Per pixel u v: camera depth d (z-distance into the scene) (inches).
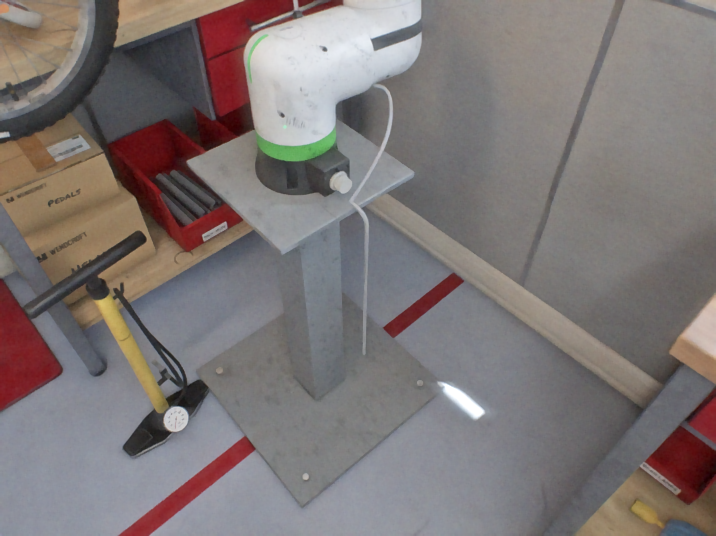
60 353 64.79
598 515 44.88
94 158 55.06
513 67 51.13
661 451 48.25
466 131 59.63
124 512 53.29
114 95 69.76
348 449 56.83
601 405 60.56
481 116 57.00
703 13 37.68
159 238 67.04
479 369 63.45
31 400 60.90
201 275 72.48
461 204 66.37
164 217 64.34
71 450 57.25
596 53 44.69
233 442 57.82
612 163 48.72
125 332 47.12
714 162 42.29
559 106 49.68
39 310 39.32
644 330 55.71
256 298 70.04
